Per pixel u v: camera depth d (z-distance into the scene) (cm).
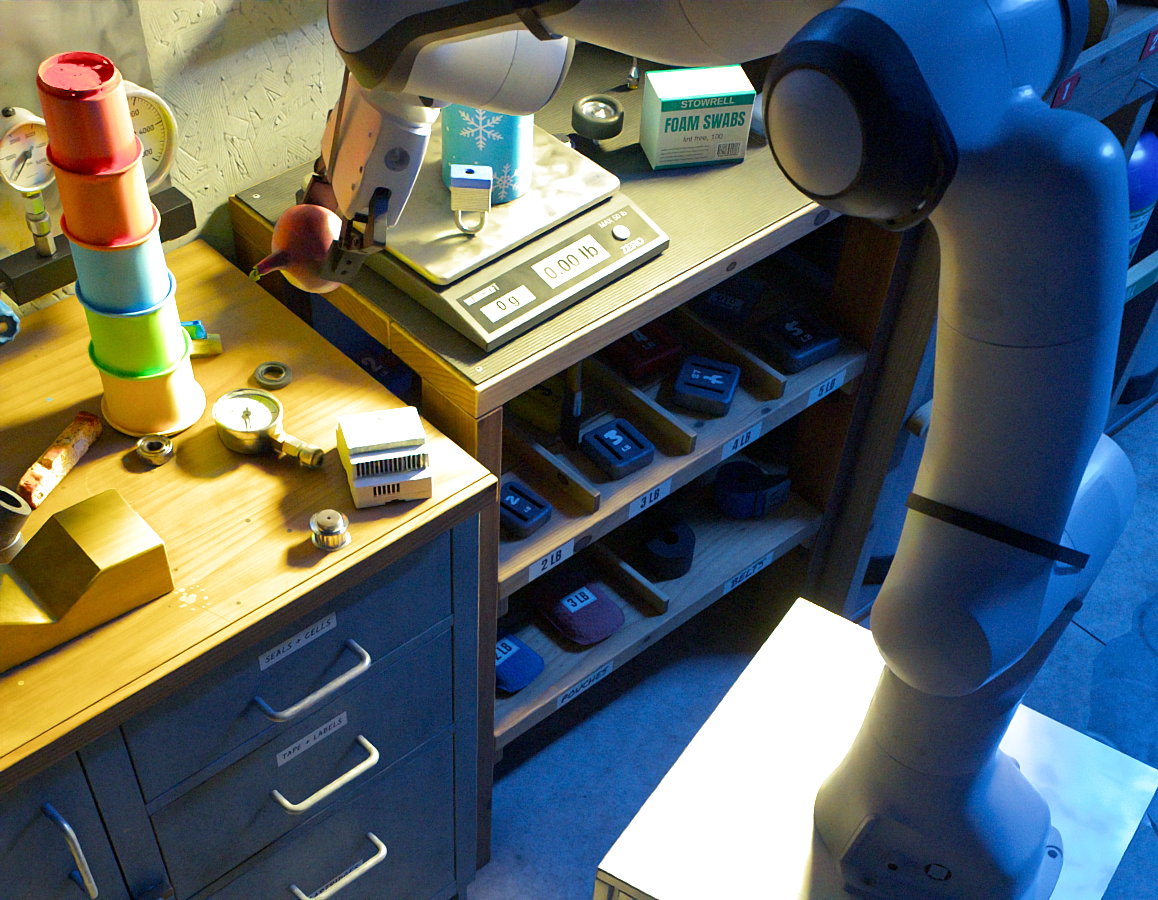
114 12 142.5
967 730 114.6
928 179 82.8
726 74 171.1
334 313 188.8
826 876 130.6
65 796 140.6
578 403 186.4
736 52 91.8
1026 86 84.5
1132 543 283.3
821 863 131.3
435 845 203.6
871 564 261.4
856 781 125.9
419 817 194.7
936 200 83.7
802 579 248.7
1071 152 82.0
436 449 152.6
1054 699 261.0
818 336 205.1
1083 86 186.2
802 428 227.7
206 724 148.7
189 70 152.8
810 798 134.9
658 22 91.8
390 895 204.1
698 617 264.1
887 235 195.1
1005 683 112.9
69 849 140.2
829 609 257.4
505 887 231.1
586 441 190.8
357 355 189.0
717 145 173.9
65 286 159.4
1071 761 139.7
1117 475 105.5
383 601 156.2
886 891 129.1
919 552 98.9
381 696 168.4
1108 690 262.9
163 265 138.7
